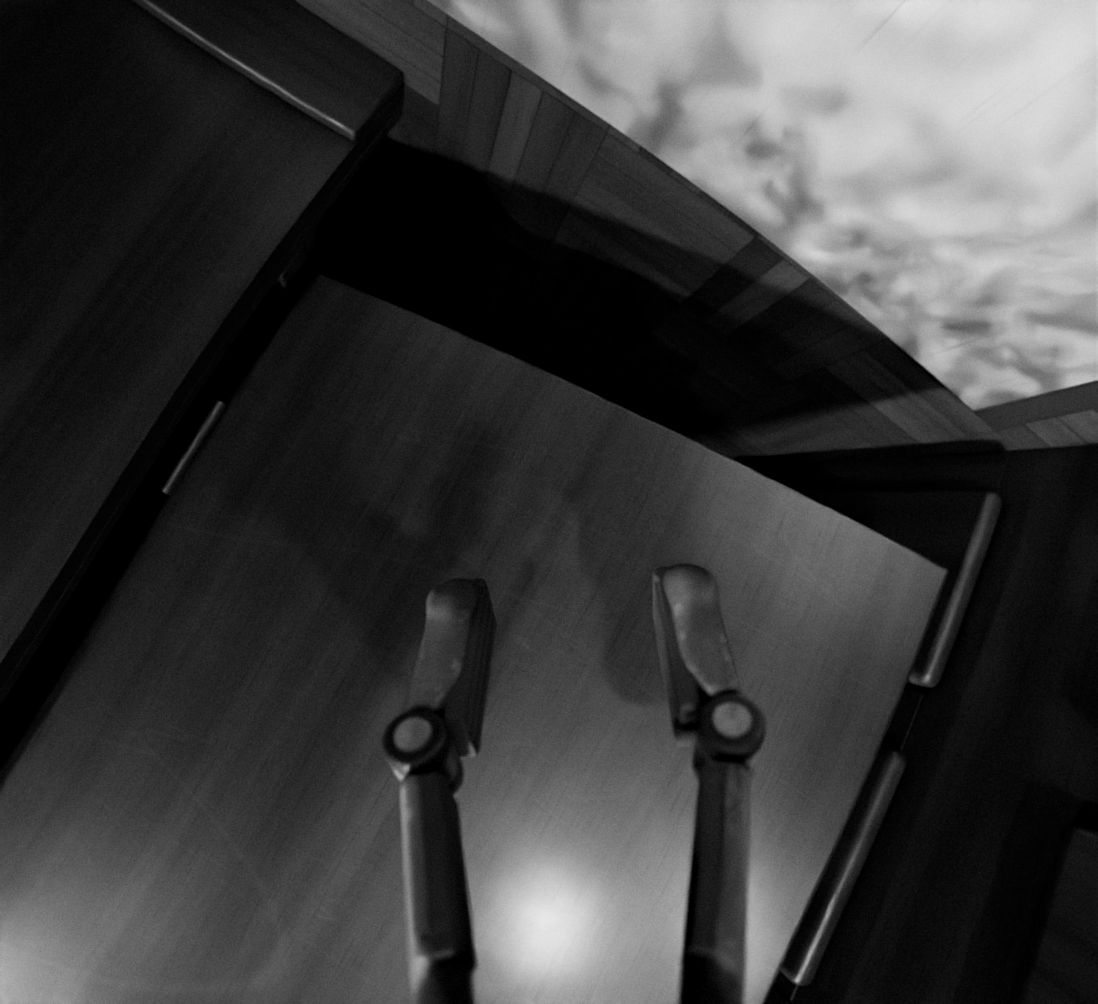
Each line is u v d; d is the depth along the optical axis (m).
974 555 0.408
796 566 0.344
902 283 0.337
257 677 0.349
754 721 0.103
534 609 0.348
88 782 0.341
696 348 0.558
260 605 0.360
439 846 0.093
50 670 0.775
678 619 0.122
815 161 0.295
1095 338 0.299
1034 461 0.420
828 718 0.323
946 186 0.270
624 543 0.354
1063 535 0.377
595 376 0.726
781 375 0.525
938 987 0.309
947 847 0.341
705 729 0.103
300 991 0.306
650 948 0.301
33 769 0.345
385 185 0.556
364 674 0.346
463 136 0.440
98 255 0.358
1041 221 0.261
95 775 0.341
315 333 0.402
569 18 0.288
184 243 0.371
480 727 0.122
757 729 0.101
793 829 0.310
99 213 0.359
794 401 0.551
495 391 0.382
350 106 0.391
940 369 0.383
